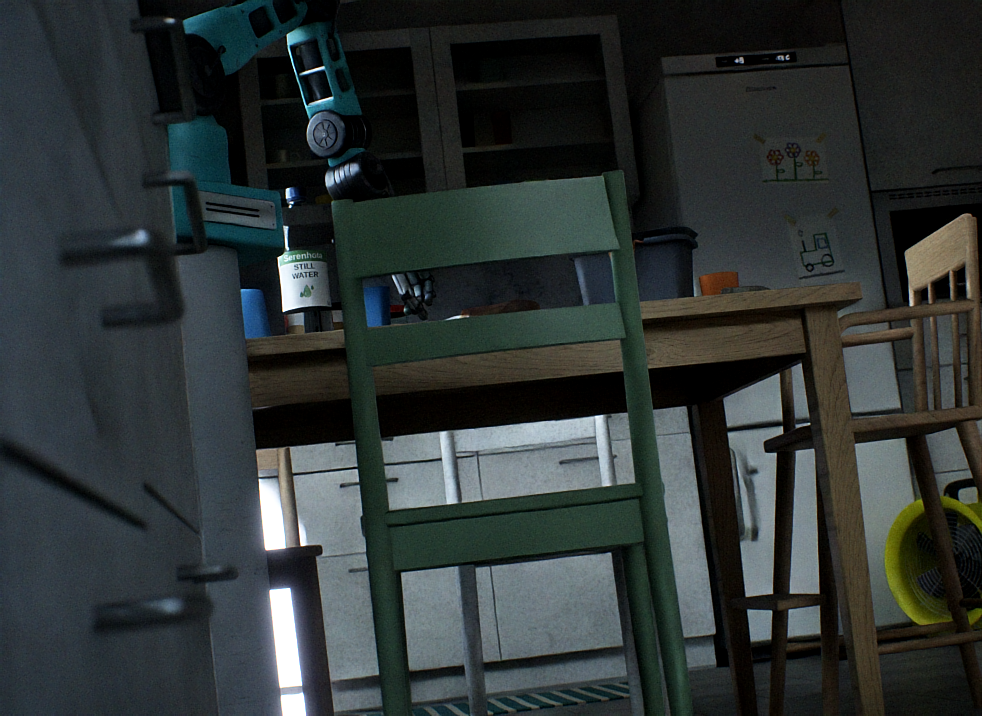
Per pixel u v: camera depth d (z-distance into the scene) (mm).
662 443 5210
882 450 5189
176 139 2284
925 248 3123
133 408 951
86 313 720
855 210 5301
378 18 5908
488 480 5118
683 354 2677
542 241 2152
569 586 5101
